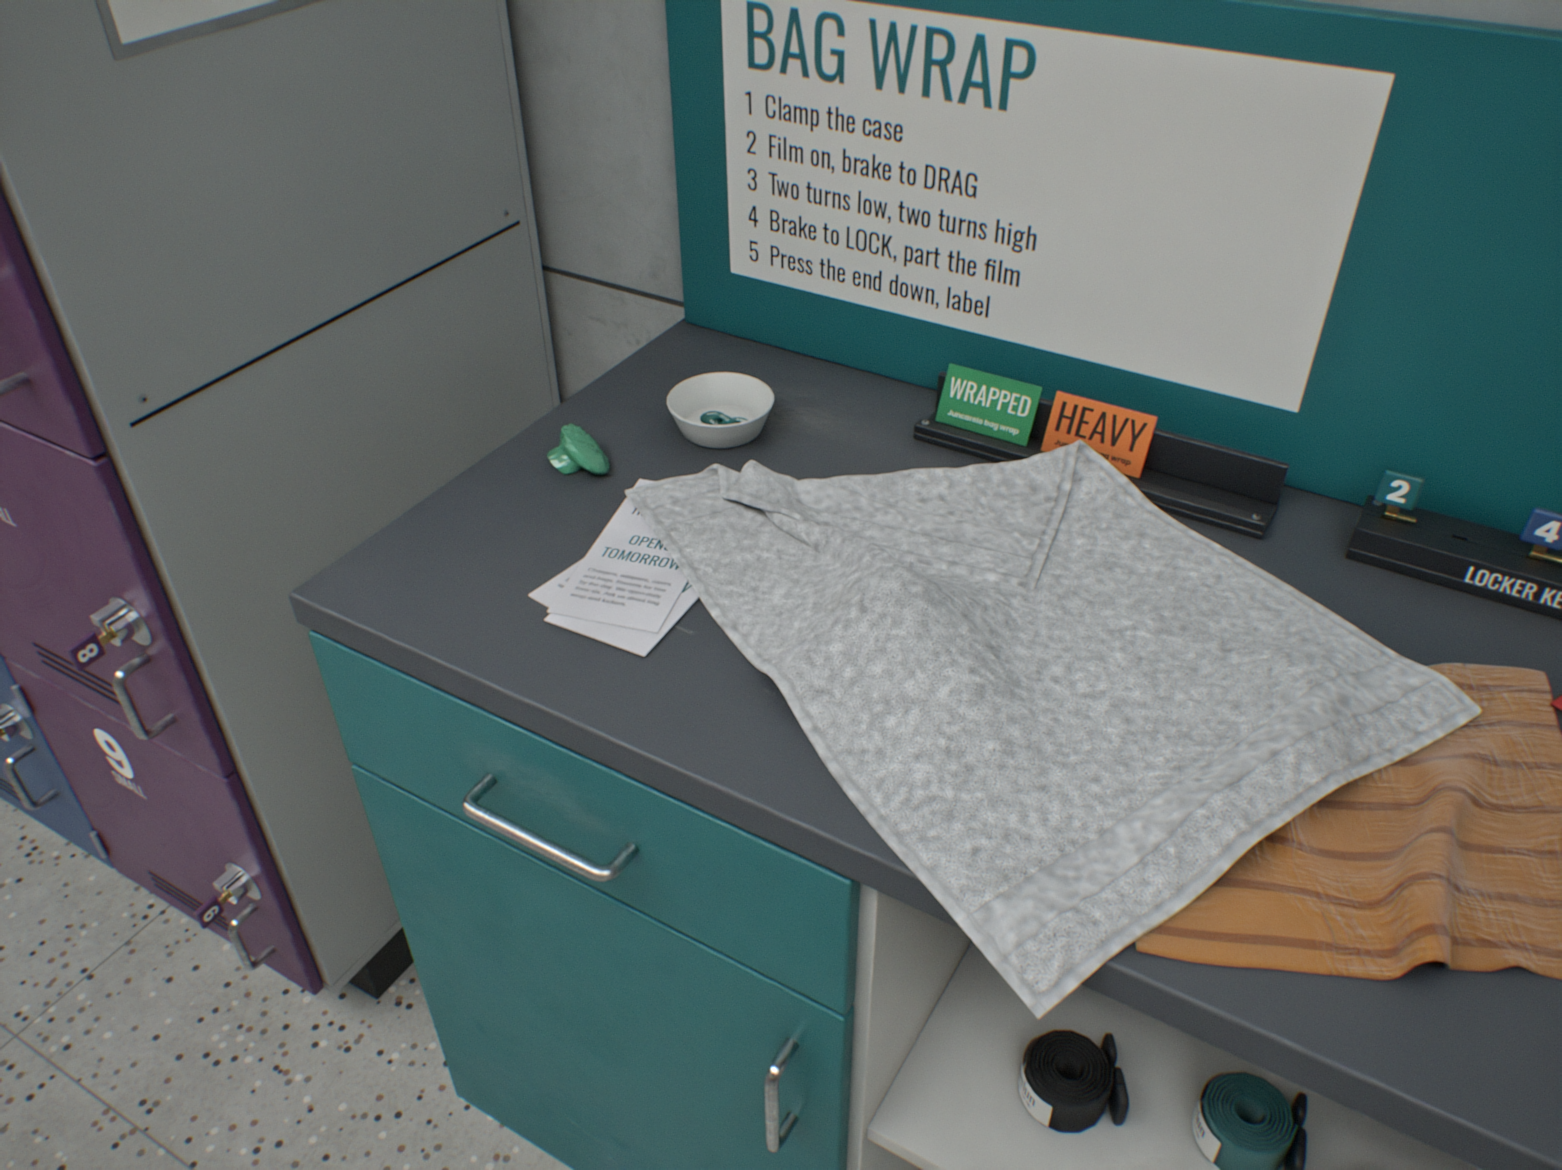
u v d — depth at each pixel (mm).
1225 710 942
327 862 1580
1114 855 838
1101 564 1094
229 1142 1624
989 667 958
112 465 1158
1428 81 952
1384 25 947
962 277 1251
